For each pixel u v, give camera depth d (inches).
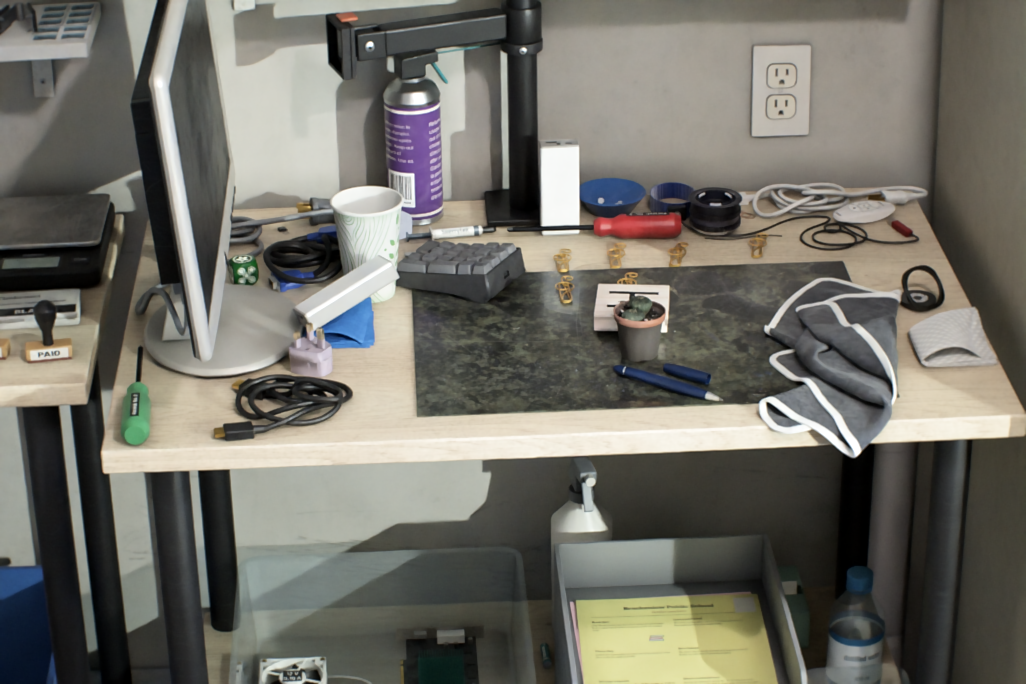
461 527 124.55
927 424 95.47
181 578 98.69
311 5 112.24
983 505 108.72
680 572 115.08
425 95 110.78
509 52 110.44
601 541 114.29
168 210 90.76
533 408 96.69
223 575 120.60
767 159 116.66
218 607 121.42
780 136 116.18
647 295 103.52
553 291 106.43
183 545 98.11
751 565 115.12
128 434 94.16
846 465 120.01
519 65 110.82
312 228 113.27
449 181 116.36
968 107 108.67
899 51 114.57
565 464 123.27
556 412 96.53
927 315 103.80
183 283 92.05
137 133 92.01
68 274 107.30
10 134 114.20
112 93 113.59
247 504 123.39
